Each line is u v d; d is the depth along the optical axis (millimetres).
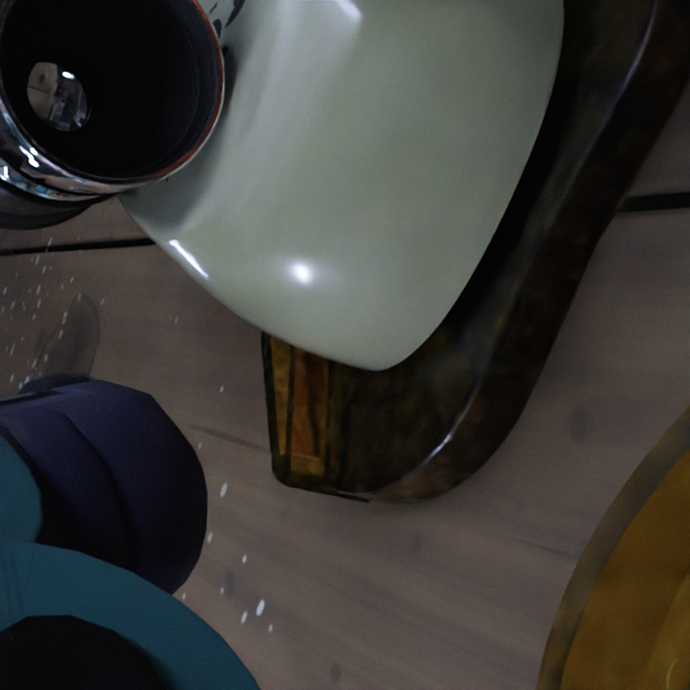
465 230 163
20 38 170
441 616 172
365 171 158
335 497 206
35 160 153
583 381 158
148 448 66
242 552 231
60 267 394
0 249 482
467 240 164
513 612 159
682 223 150
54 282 396
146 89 179
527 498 162
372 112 156
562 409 161
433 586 176
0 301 455
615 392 153
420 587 178
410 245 162
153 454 66
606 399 154
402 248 162
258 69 161
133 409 69
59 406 66
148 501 65
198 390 269
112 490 62
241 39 167
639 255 155
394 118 156
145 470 65
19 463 58
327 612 199
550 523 157
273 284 167
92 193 164
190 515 68
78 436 63
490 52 157
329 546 204
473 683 162
